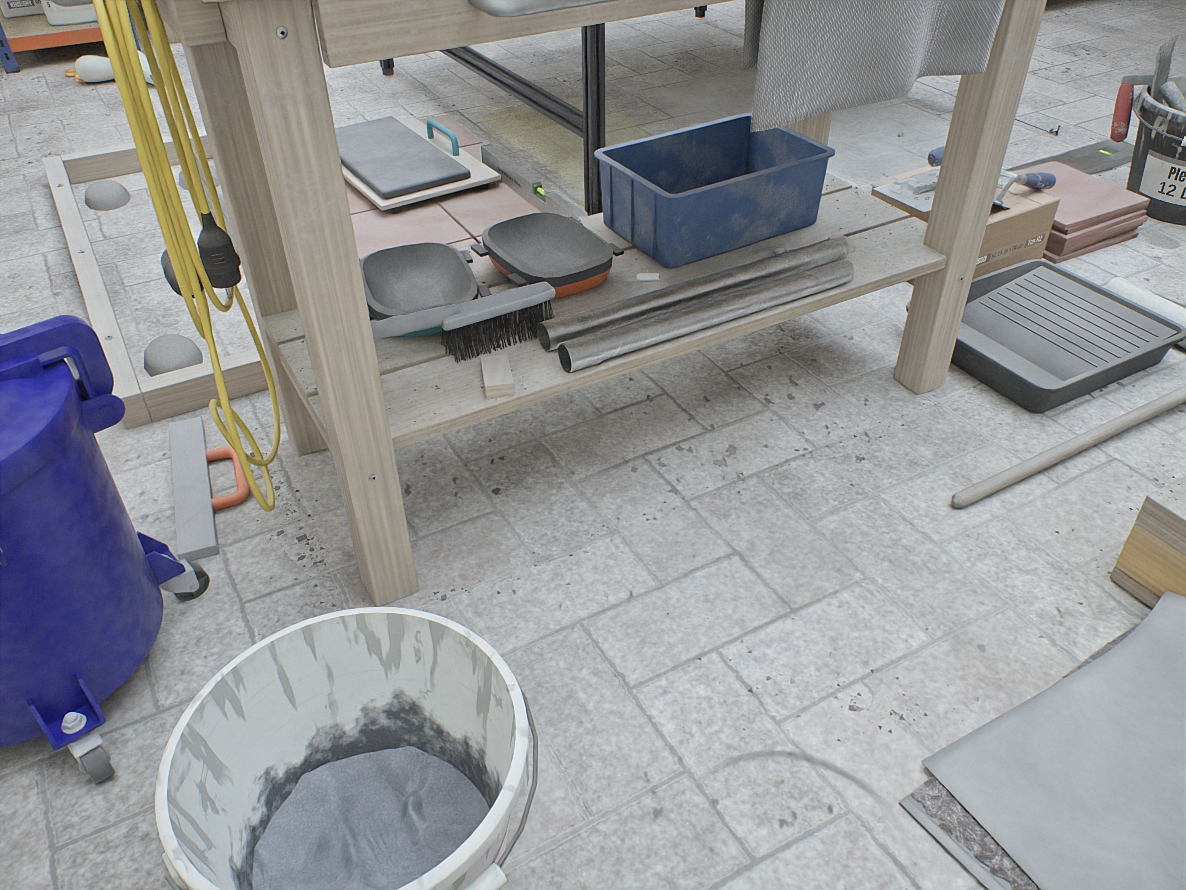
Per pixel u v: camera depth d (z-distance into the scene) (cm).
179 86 104.6
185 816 79.0
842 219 154.3
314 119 86.1
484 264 144.0
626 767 104.5
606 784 102.9
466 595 124.8
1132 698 109.3
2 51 296.6
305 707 94.2
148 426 154.9
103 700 112.7
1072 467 143.5
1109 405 155.6
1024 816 98.3
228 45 112.3
